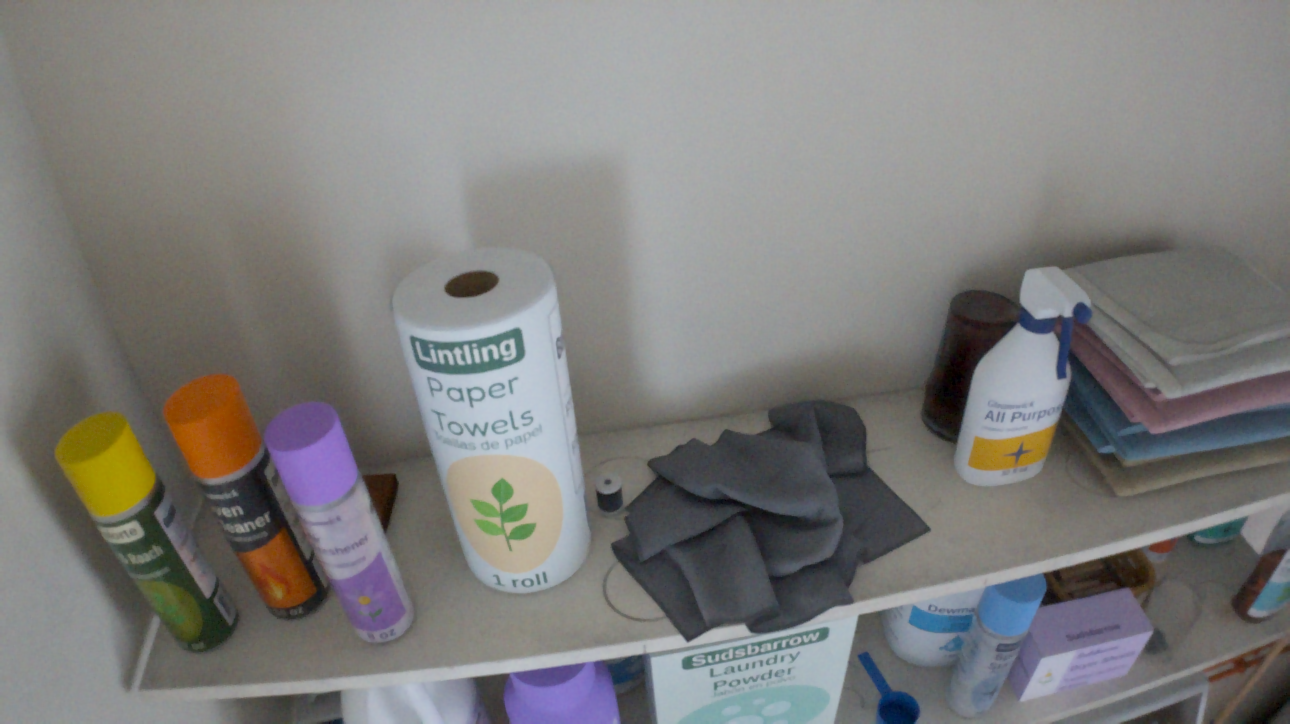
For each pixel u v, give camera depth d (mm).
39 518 533
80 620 564
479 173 670
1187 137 748
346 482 551
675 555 698
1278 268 885
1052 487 752
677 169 698
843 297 808
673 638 646
